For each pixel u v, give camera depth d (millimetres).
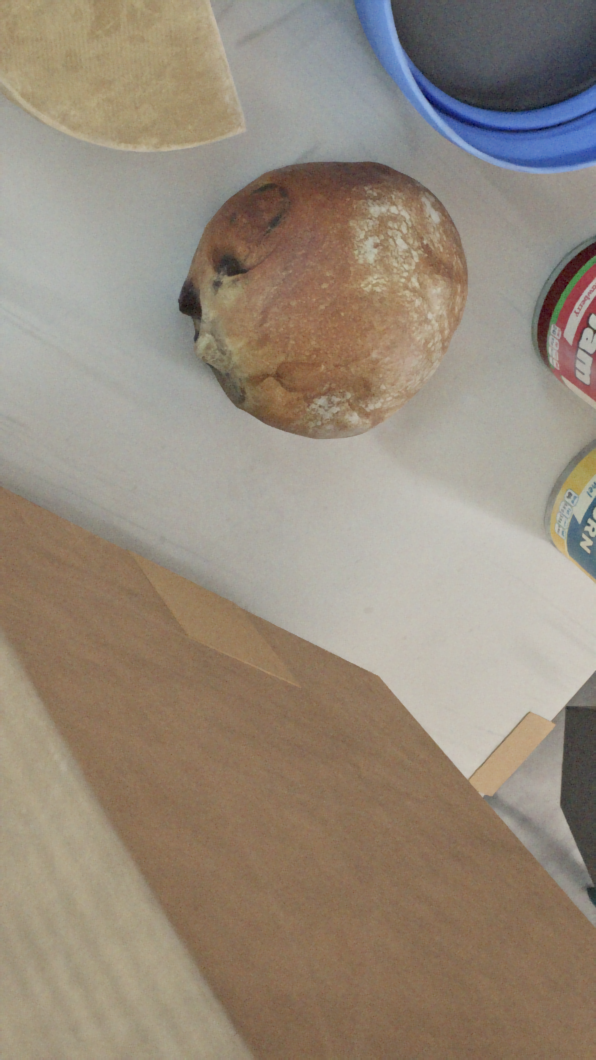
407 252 417
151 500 490
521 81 462
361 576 578
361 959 289
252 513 521
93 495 474
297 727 409
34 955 259
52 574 365
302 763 382
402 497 562
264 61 408
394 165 459
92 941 251
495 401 558
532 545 632
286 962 261
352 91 432
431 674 649
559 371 537
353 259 408
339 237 408
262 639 468
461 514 590
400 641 620
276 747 378
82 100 353
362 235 410
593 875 112
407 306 417
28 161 386
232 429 491
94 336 435
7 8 326
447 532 592
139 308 438
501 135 461
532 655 688
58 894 261
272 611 560
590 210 523
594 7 457
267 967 253
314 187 413
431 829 417
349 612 588
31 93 344
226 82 371
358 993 272
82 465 464
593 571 603
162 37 353
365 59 427
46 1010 251
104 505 479
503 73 455
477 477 581
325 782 382
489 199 491
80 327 430
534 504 614
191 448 486
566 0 448
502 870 433
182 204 424
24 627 316
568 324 519
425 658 638
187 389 469
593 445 608
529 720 724
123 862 254
